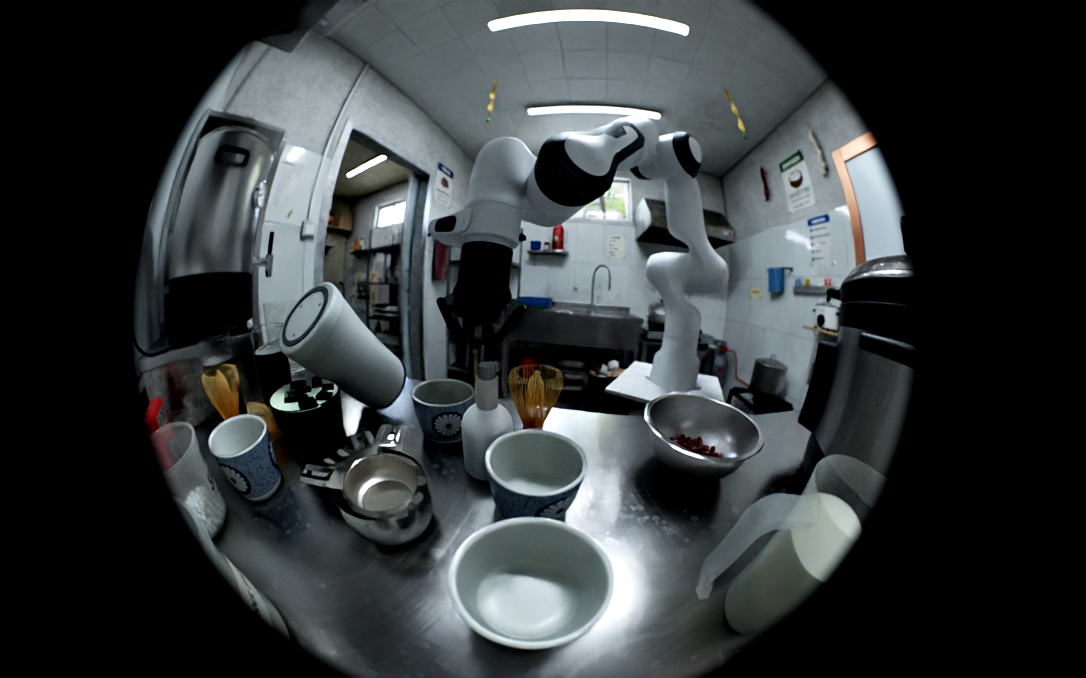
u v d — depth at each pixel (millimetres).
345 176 2223
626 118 323
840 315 88
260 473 76
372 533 87
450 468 216
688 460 157
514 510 134
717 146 1289
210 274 105
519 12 444
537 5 383
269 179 290
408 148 1381
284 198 594
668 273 545
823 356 120
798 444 150
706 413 248
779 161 736
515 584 87
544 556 103
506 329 313
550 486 191
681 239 507
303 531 72
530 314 1954
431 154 1673
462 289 311
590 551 84
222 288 138
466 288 311
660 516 142
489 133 1867
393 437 182
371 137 999
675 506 149
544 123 1679
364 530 86
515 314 312
